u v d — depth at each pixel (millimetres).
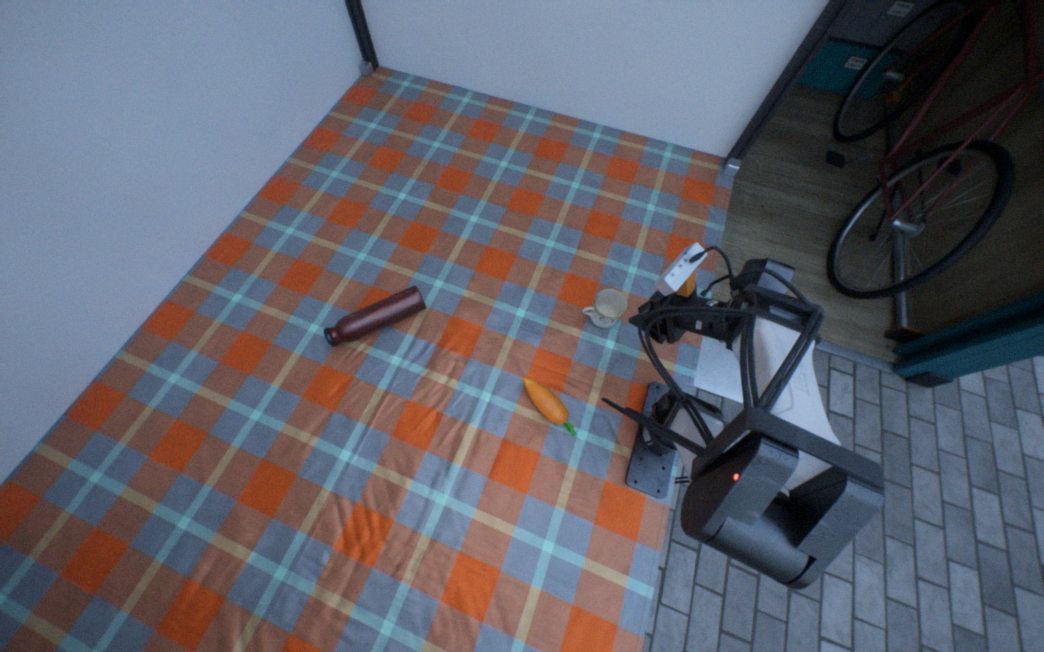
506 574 596
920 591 1311
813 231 1926
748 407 306
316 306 792
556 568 599
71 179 599
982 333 1368
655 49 827
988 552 1360
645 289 811
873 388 1610
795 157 2142
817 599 1300
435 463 664
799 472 315
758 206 1993
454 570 598
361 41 1052
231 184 851
